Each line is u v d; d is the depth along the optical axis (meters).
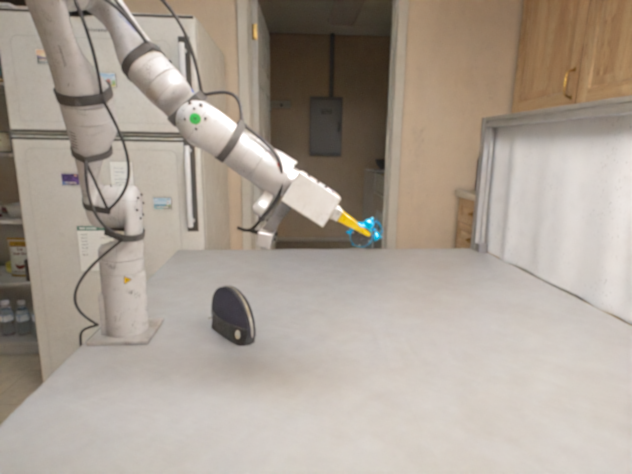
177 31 1.723
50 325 1.941
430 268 1.563
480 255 1.766
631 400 0.755
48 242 1.865
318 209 0.698
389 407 0.721
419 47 2.555
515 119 1.541
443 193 2.745
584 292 1.259
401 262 1.640
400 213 2.756
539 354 0.917
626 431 0.672
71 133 0.799
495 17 2.546
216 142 0.698
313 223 5.378
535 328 1.050
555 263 1.381
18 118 1.756
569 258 1.324
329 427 0.667
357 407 0.719
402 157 2.683
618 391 0.782
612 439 0.653
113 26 0.711
